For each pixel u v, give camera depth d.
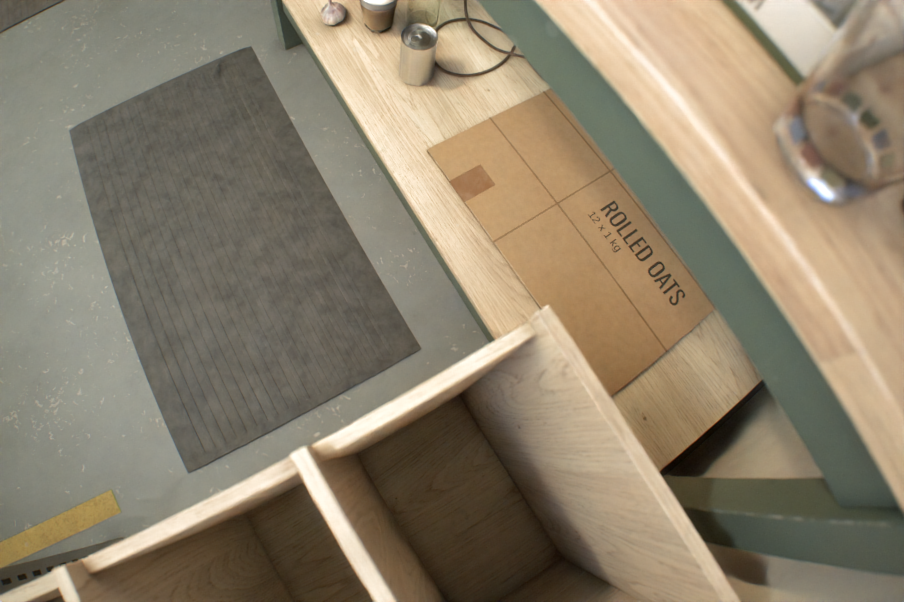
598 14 0.281
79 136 1.200
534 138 1.051
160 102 1.261
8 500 0.844
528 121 1.067
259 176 1.201
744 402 1.094
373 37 1.130
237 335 1.050
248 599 0.629
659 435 0.842
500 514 0.901
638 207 1.011
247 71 1.322
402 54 1.021
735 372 0.899
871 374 0.210
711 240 0.344
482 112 1.074
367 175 1.236
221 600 0.552
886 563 0.263
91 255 1.086
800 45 0.259
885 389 0.205
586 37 0.299
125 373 0.993
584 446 0.499
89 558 0.353
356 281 1.125
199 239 1.126
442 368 1.073
